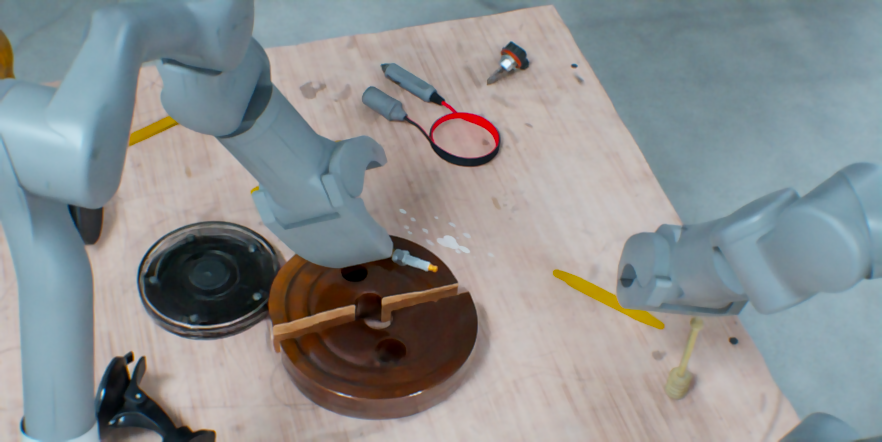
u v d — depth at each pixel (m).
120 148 0.720
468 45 1.507
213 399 1.143
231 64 0.906
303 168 1.027
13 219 0.725
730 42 2.845
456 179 1.351
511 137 1.401
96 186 0.704
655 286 0.977
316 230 1.077
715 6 2.934
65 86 0.703
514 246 1.289
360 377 1.123
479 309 1.230
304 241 1.093
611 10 2.904
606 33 2.845
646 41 2.832
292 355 1.136
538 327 1.219
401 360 1.137
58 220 0.746
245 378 1.161
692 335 1.106
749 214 0.841
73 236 0.757
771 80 2.760
